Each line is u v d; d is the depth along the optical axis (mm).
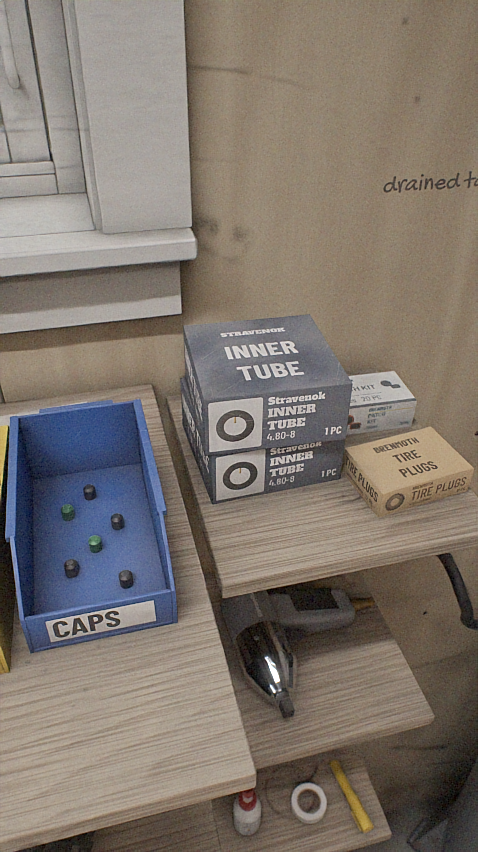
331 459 610
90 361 691
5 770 389
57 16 595
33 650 451
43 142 661
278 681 748
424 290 744
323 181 637
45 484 586
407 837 1645
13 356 666
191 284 668
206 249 649
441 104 621
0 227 611
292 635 823
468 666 1322
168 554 455
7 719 415
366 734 757
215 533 572
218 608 895
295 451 591
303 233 665
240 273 674
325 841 971
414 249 709
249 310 703
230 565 543
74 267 581
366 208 666
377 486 578
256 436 561
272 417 552
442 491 602
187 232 604
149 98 540
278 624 807
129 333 683
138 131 553
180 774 388
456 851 1250
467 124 639
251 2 532
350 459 614
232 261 664
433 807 1702
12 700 425
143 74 528
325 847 965
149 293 644
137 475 597
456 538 571
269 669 755
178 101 547
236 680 809
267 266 677
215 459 569
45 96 631
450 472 594
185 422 676
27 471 562
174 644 459
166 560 454
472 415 887
